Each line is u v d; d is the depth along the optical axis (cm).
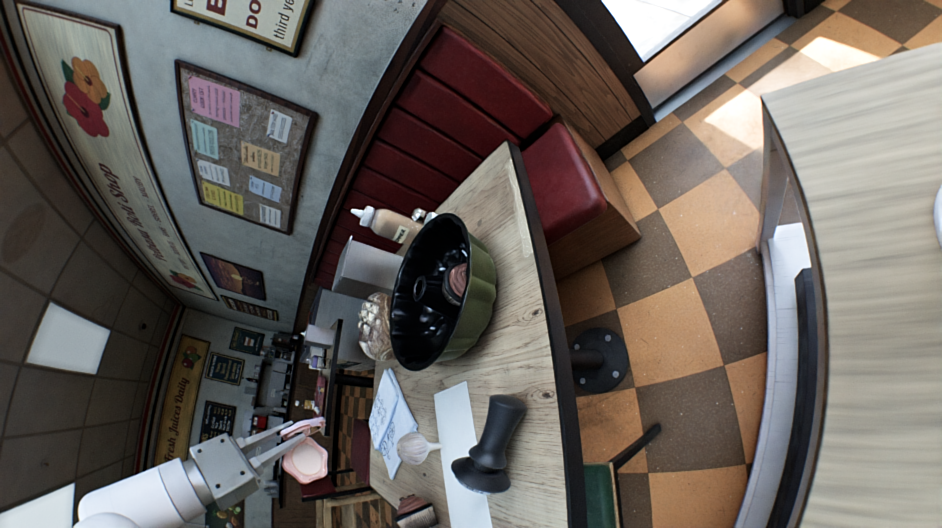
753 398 40.4
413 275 49.2
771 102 17.0
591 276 101.0
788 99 15.0
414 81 71.4
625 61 73.7
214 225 137.9
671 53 66.8
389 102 75.0
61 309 72.5
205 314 326.8
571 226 66.5
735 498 31.6
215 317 337.3
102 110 49.4
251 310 294.5
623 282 88.2
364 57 70.0
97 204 95.8
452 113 81.2
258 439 24.8
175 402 233.7
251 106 75.7
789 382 28.6
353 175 101.2
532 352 27.6
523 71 77.0
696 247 68.0
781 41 40.8
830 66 27.0
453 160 98.1
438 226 43.1
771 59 45.8
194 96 64.4
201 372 283.5
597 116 90.8
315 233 153.9
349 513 106.9
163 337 261.3
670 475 49.1
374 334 48.6
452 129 86.5
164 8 34.3
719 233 62.0
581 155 70.9
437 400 38.6
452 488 28.6
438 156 96.6
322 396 129.1
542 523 17.5
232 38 53.0
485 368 32.8
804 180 14.0
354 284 59.6
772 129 18.6
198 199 112.4
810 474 7.1
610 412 74.4
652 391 65.8
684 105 78.9
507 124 84.1
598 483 34.6
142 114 61.9
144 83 51.7
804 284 27.6
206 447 19.1
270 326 370.1
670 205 79.2
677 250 73.5
